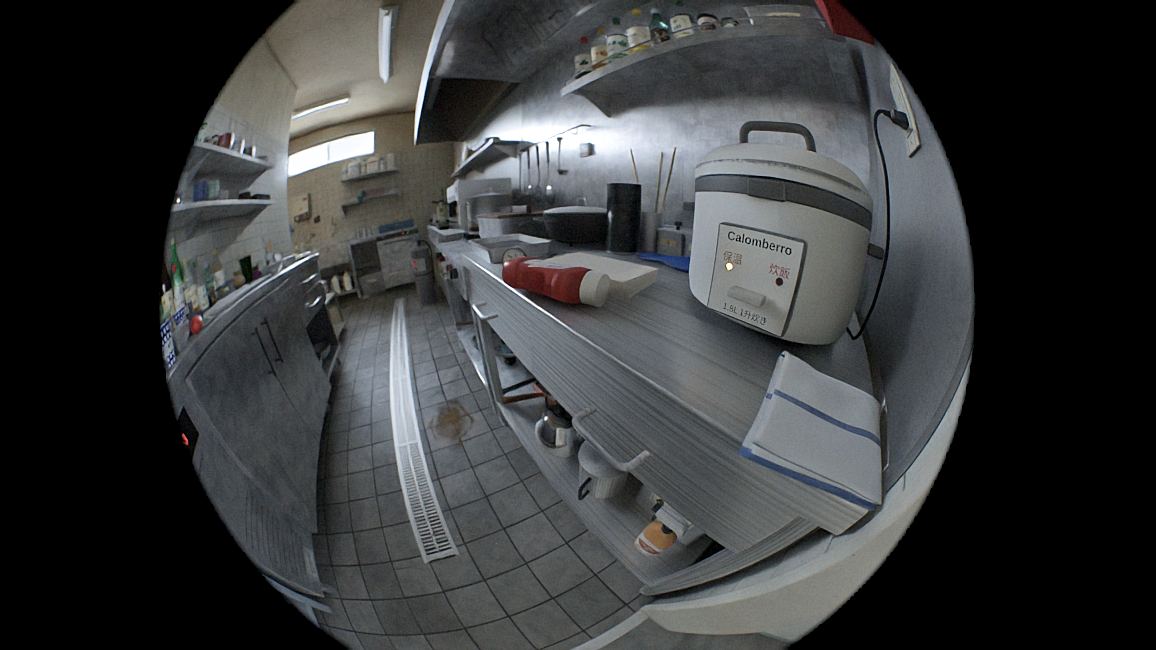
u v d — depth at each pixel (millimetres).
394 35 823
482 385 1347
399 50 1070
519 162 1391
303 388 672
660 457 225
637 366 231
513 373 1187
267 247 812
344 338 1735
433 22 864
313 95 966
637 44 428
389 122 2436
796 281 176
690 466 191
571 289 342
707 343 260
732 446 144
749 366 213
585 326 307
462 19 782
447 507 661
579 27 659
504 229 886
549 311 349
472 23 838
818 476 80
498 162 1825
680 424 186
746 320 232
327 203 2320
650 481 246
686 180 671
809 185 152
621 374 240
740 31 207
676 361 234
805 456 97
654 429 226
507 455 927
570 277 338
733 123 474
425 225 3393
